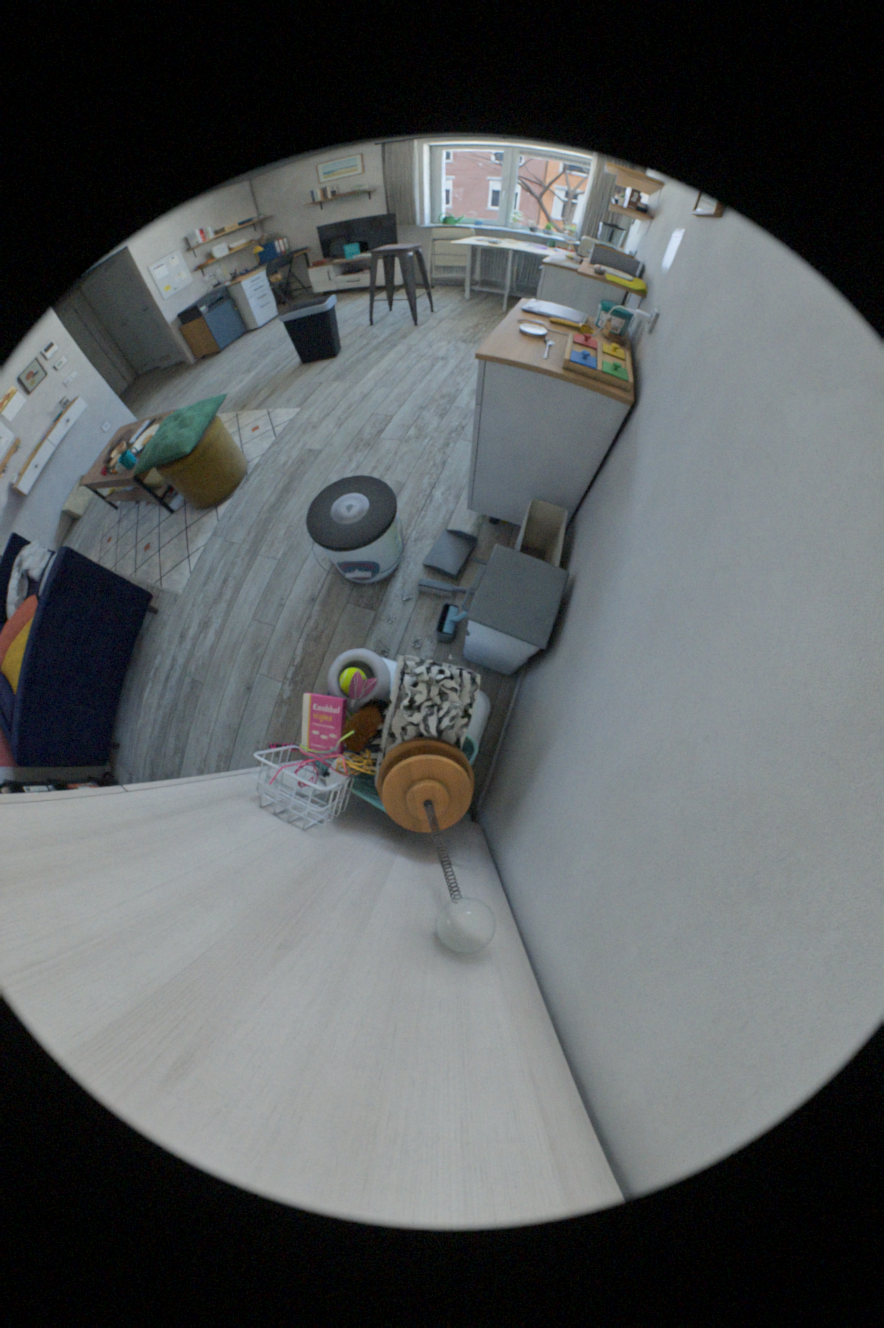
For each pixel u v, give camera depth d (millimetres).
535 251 946
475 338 1576
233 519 1316
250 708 1186
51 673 640
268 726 1178
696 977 108
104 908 120
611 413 590
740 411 178
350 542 954
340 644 1225
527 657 912
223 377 1565
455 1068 128
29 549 777
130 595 992
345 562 1075
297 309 1037
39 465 668
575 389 563
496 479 997
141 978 90
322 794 721
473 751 674
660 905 177
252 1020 116
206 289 966
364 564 1100
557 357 540
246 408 1463
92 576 751
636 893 210
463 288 1812
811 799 95
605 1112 68
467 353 1532
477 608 786
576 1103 87
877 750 60
